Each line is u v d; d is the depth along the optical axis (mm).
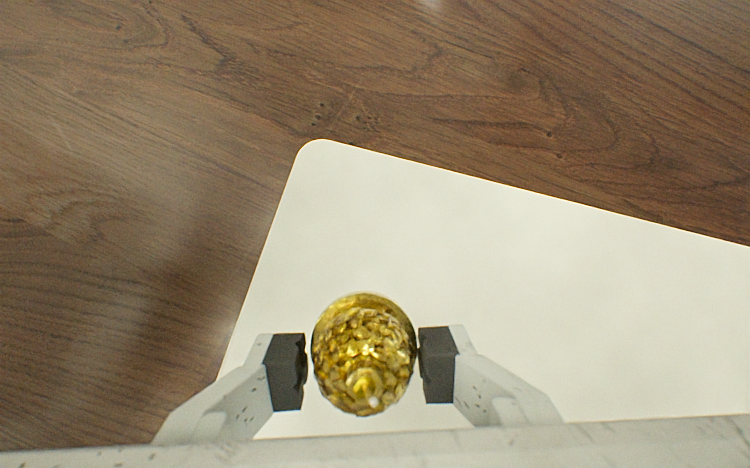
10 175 271
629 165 272
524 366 237
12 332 244
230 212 264
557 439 61
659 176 269
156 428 230
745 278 250
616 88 287
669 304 246
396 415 230
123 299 249
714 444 59
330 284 250
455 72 291
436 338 104
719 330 241
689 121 280
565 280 250
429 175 269
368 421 229
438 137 278
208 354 240
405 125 280
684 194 266
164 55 296
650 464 56
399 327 104
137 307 248
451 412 230
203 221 262
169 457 61
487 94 286
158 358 240
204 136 279
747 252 254
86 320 246
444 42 298
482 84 289
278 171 271
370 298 119
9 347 242
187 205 265
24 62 295
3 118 283
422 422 229
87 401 234
